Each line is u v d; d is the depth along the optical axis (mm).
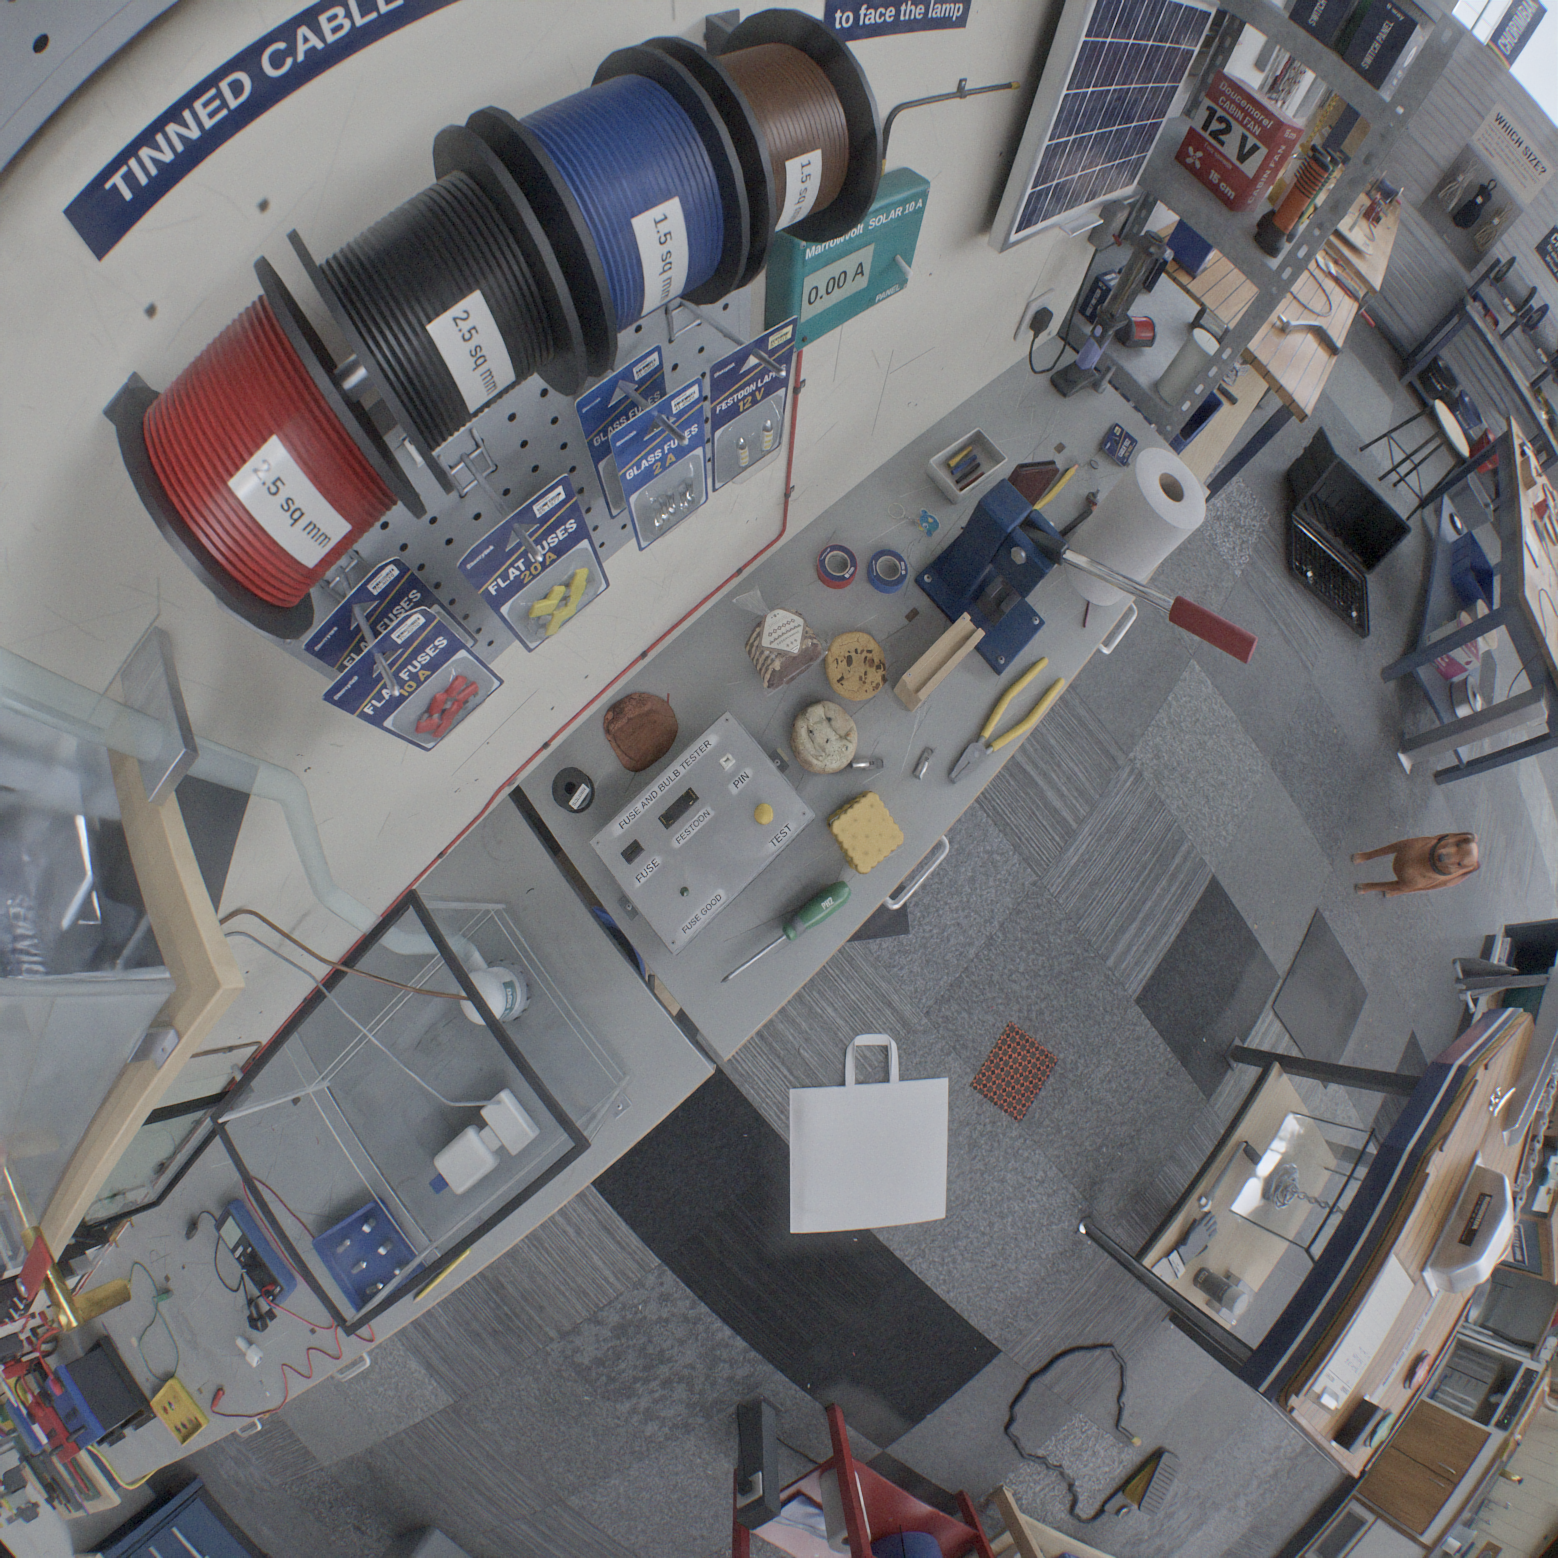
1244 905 1637
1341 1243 641
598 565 388
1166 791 1718
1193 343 866
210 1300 517
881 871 780
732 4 208
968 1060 1512
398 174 182
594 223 171
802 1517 939
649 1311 1295
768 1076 1486
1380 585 2024
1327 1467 908
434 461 183
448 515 341
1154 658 1828
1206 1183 1199
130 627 210
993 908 1615
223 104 96
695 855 717
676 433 311
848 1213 1391
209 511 135
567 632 615
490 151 138
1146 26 318
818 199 237
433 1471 1030
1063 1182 1423
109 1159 165
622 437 310
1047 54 361
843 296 459
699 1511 1085
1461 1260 430
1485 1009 1408
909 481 926
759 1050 1502
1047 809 1689
